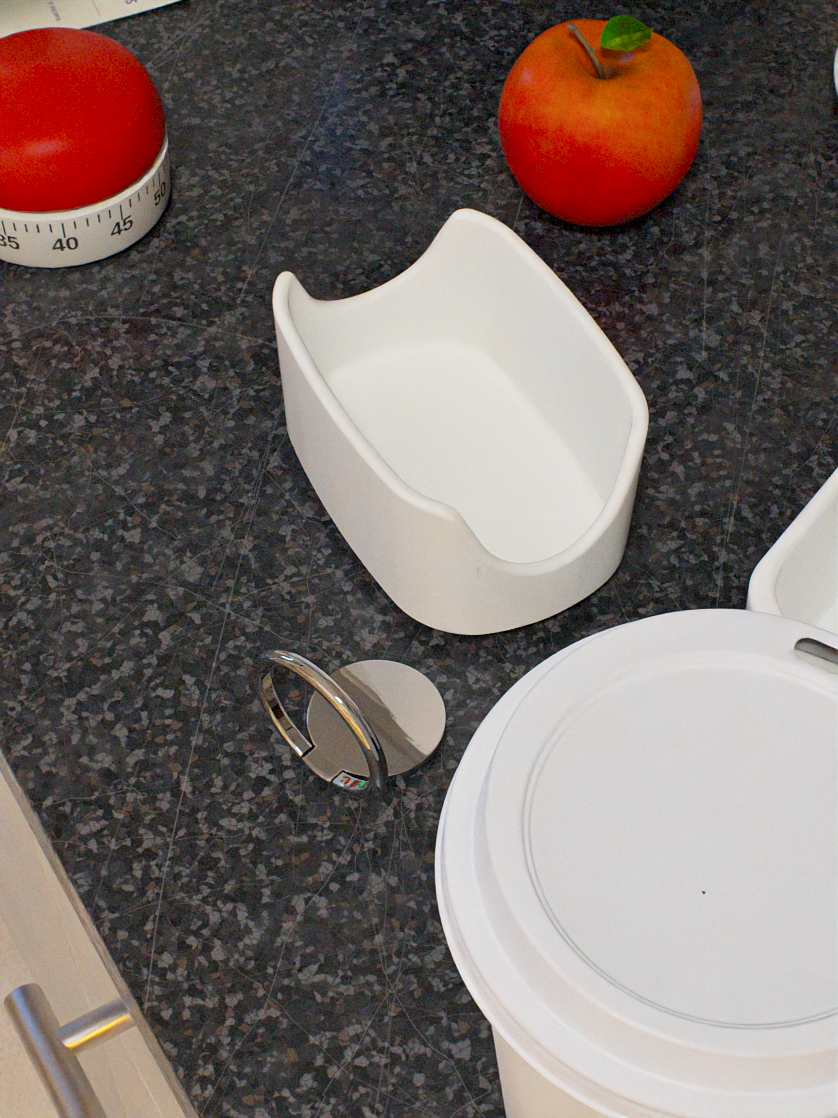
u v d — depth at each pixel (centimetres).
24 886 93.1
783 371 54.0
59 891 74.3
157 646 48.0
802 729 29.7
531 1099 31.8
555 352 49.6
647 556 49.9
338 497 48.1
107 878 43.9
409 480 50.6
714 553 49.9
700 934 27.5
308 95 61.7
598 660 30.2
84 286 56.1
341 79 62.2
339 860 44.3
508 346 51.9
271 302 55.7
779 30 64.0
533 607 47.0
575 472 50.7
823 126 60.8
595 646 30.4
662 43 54.7
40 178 53.7
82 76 54.5
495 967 27.9
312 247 57.2
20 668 47.6
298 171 59.3
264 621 48.5
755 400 53.3
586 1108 29.5
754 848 28.4
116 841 44.6
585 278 56.4
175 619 48.6
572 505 50.1
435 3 64.8
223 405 53.2
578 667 30.1
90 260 56.4
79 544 50.1
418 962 42.6
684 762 29.3
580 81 53.5
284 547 50.0
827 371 54.0
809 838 28.5
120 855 44.3
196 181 59.1
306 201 58.5
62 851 44.4
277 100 61.5
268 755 46.0
